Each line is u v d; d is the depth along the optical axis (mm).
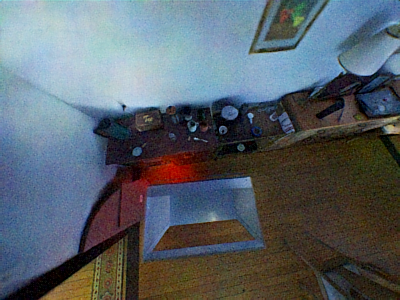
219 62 803
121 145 1089
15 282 566
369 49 688
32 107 722
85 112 1051
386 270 1504
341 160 1966
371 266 1494
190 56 733
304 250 1562
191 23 581
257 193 1784
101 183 1132
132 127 1150
